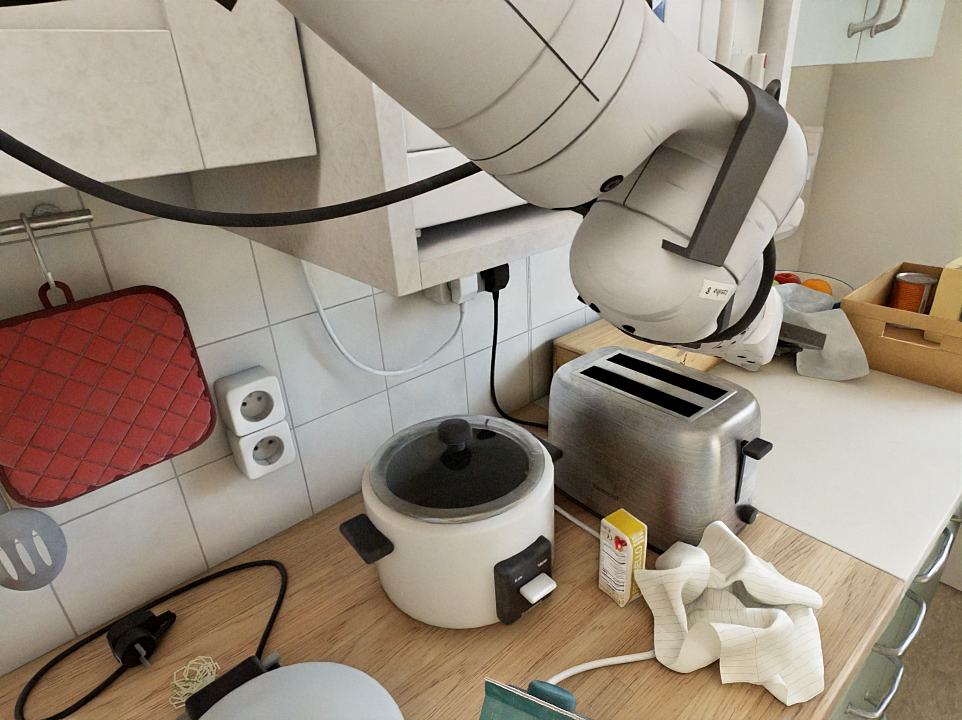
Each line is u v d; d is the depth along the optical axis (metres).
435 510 0.590
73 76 0.280
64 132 0.284
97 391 0.553
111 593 0.688
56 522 0.627
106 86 0.289
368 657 0.629
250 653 0.643
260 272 0.694
